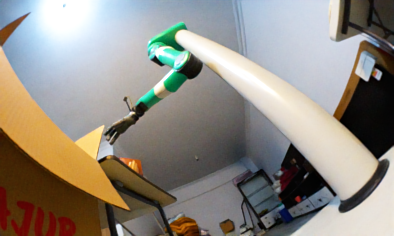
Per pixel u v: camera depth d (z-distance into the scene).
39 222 0.089
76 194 0.198
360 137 0.829
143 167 3.364
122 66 1.846
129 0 1.339
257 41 2.059
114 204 0.195
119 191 0.506
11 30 0.106
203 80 2.591
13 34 0.637
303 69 1.541
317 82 1.430
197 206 4.394
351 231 0.106
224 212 4.199
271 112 0.365
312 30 1.137
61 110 1.707
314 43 1.206
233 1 1.836
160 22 1.698
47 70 1.278
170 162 3.672
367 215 0.101
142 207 0.672
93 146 0.377
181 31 0.925
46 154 0.118
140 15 1.527
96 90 1.856
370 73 0.565
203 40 0.690
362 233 0.080
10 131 0.065
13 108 0.085
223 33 2.163
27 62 1.013
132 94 2.179
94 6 1.175
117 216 0.644
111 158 0.393
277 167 3.488
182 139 3.320
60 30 1.107
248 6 1.755
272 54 1.921
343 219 0.163
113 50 1.651
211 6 1.804
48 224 0.103
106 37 1.501
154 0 1.471
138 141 2.812
